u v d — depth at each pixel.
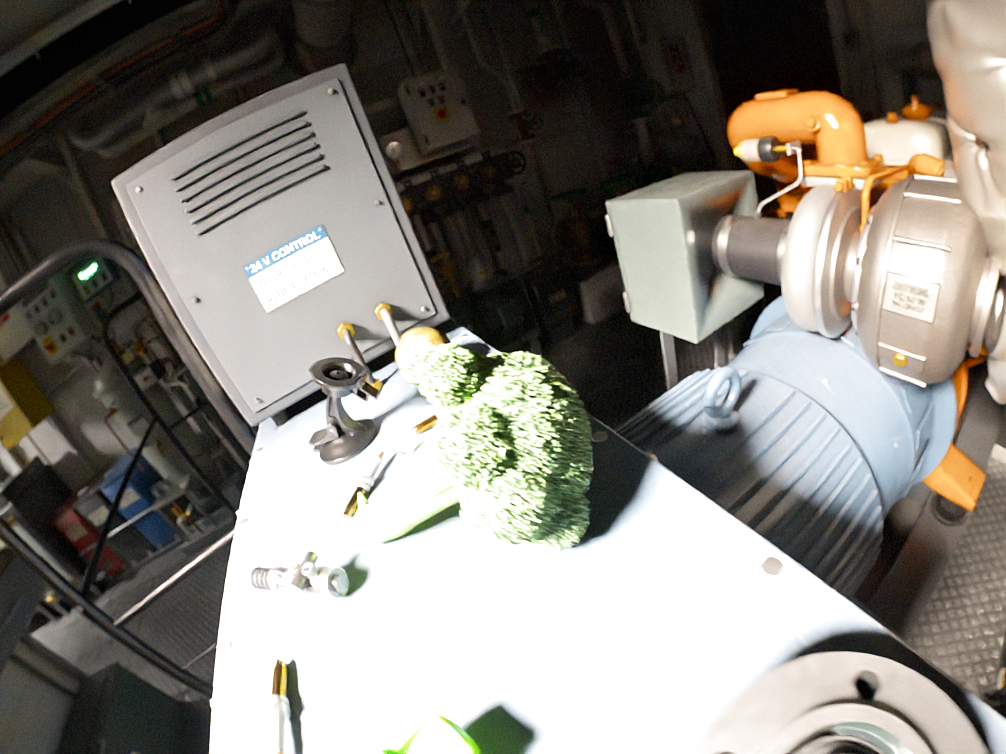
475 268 2.018
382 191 0.486
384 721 0.169
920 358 0.345
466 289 2.226
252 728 0.173
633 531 0.228
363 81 1.909
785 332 0.685
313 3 1.074
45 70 0.554
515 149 2.471
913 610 0.498
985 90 0.165
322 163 0.441
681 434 0.543
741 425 0.509
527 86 2.330
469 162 2.041
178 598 1.480
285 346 0.502
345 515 0.323
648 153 2.483
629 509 0.243
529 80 2.307
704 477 0.463
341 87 0.413
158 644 1.240
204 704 0.961
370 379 0.528
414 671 0.192
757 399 0.535
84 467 1.824
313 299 0.498
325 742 0.162
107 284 1.344
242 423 0.584
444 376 0.203
